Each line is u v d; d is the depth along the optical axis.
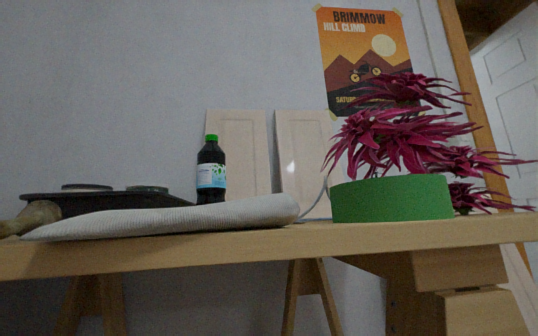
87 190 0.598
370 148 0.214
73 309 0.560
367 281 0.791
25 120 0.649
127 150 0.793
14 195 0.613
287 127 0.849
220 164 0.484
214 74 0.902
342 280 0.782
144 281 0.708
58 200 0.278
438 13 1.130
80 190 0.591
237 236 0.140
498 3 1.879
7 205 0.594
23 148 0.641
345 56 0.999
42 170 0.700
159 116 0.835
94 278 0.618
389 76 0.247
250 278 0.748
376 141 0.242
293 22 1.008
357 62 1.000
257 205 0.147
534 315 0.730
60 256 0.126
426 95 0.250
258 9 1.001
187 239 0.136
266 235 0.142
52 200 0.278
